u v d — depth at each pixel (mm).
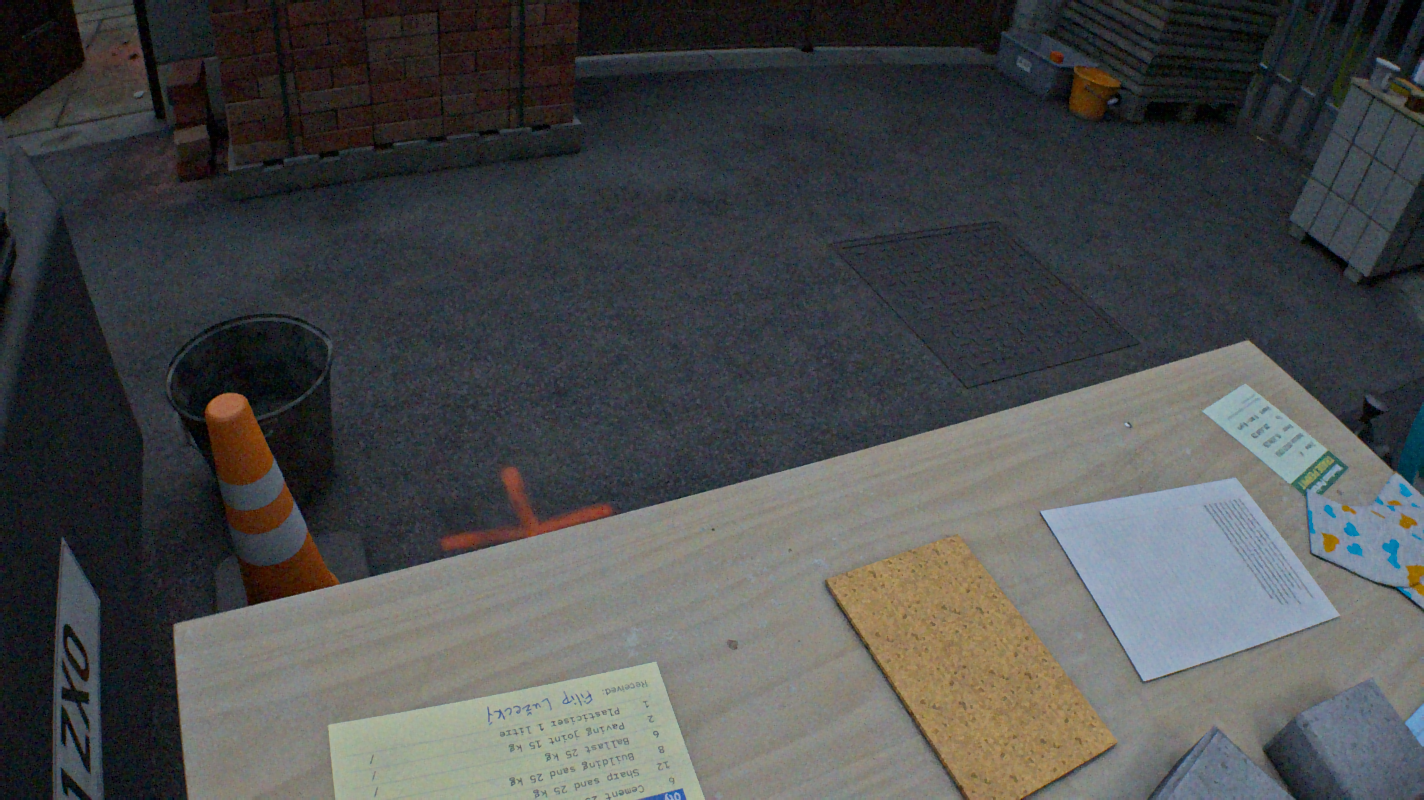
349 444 1677
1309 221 2975
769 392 1949
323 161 2356
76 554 809
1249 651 613
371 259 2158
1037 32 3966
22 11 2576
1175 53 3473
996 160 3094
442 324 1991
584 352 1975
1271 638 622
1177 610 636
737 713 539
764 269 2326
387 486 1612
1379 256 2739
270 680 507
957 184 2885
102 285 1957
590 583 600
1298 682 593
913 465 727
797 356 2058
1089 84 3480
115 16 3436
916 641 588
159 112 2643
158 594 1356
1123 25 3554
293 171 2331
